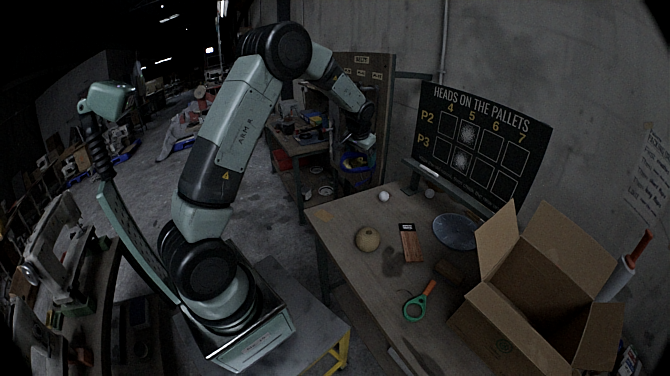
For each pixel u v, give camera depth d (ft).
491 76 2.284
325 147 5.295
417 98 3.658
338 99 1.563
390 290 1.953
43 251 0.771
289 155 4.946
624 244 0.987
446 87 2.129
